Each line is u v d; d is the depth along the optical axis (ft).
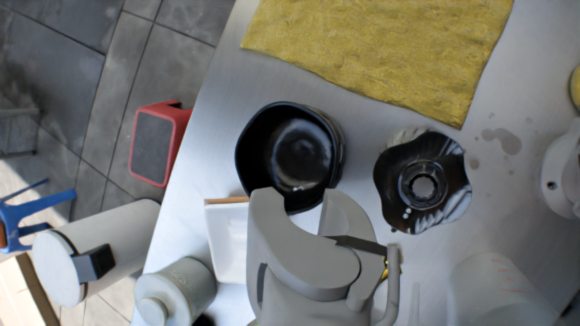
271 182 1.427
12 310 7.252
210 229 1.480
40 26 5.637
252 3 1.414
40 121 5.984
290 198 1.397
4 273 7.016
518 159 1.191
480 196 1.261
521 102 1.154
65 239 3.485
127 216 4.496
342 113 1.379
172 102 4.683
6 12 6.012
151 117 4.158
